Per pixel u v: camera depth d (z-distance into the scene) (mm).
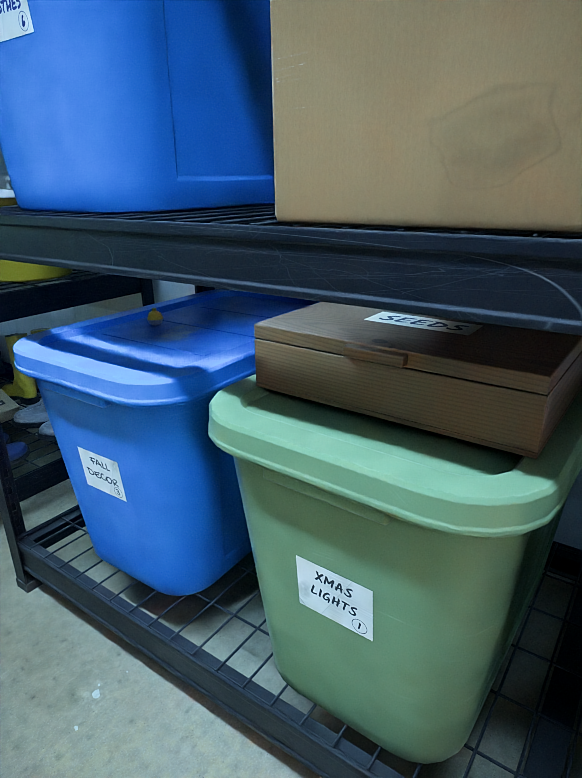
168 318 1065
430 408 542
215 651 960
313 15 409
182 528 849
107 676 915
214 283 540
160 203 704
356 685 648
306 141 445
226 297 1253
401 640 567
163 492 811
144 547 891
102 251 632
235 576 1141
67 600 1082
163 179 696
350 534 551
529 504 440
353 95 411
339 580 590
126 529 902
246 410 608
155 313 999
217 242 525
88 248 646
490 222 384
